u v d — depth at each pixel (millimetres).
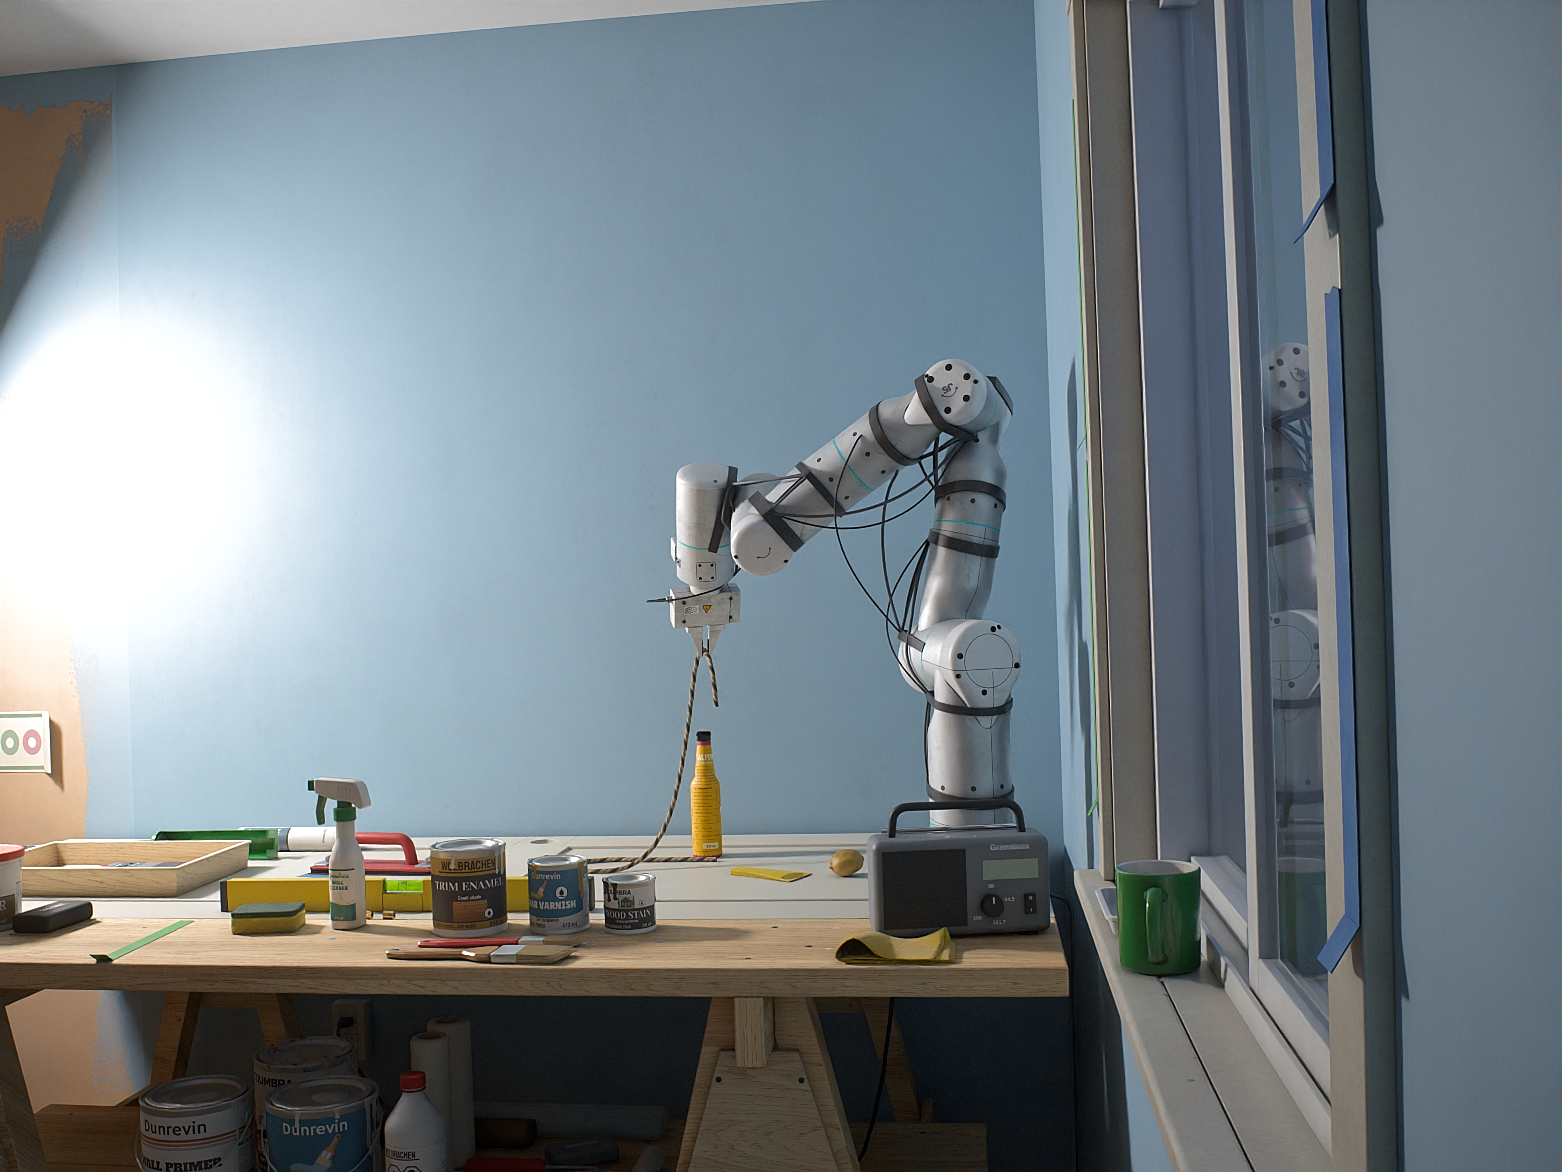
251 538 3122
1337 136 602
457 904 2114
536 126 3045
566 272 3037
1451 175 497
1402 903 586
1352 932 603
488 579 3057
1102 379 1841
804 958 1939
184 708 3141
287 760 3112
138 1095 2981
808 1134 1966
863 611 2959
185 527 3141
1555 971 428
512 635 3050
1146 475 1816
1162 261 1804
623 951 2008
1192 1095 1069
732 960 1940
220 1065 3131
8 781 3193
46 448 3182
